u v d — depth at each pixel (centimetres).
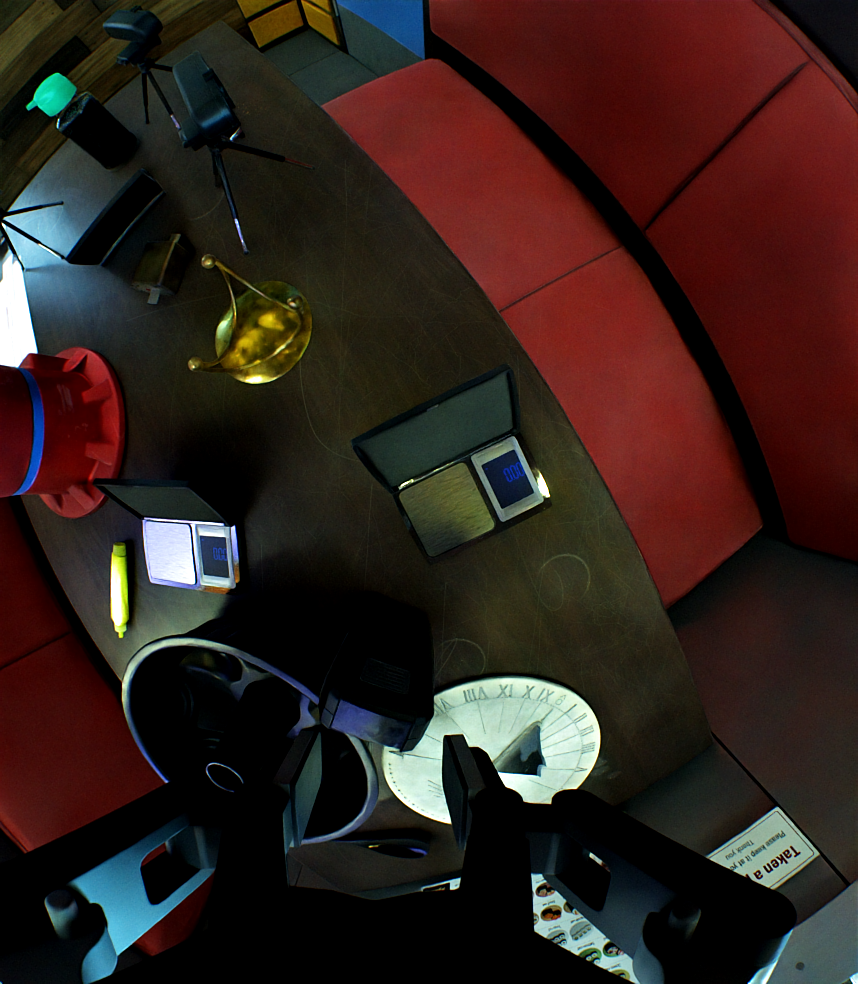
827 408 30.6
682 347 54.9
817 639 33.3
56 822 29.2
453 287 28.9
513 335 29.3
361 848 36.0
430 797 33.5
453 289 29.0
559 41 27.3
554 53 29.6
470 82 51.4
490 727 32.2
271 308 28.9
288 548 31.8
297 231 28.8
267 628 28.4
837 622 32.3
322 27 79.6
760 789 23.8
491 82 48.4
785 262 26.2
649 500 57.7
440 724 32.3
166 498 26.8
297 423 30.6
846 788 16.1
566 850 5.6
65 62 43.9
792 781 21.6
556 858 5.6
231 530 31.0
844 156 12.7
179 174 28.2
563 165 53.4
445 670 32.4
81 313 30.3
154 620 33.4
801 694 29.3
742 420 54.0
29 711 37.8
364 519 31.2
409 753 32.9
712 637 49.7
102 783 41.8
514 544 30.9
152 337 30.3
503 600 31.5
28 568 52.9
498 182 53.1
